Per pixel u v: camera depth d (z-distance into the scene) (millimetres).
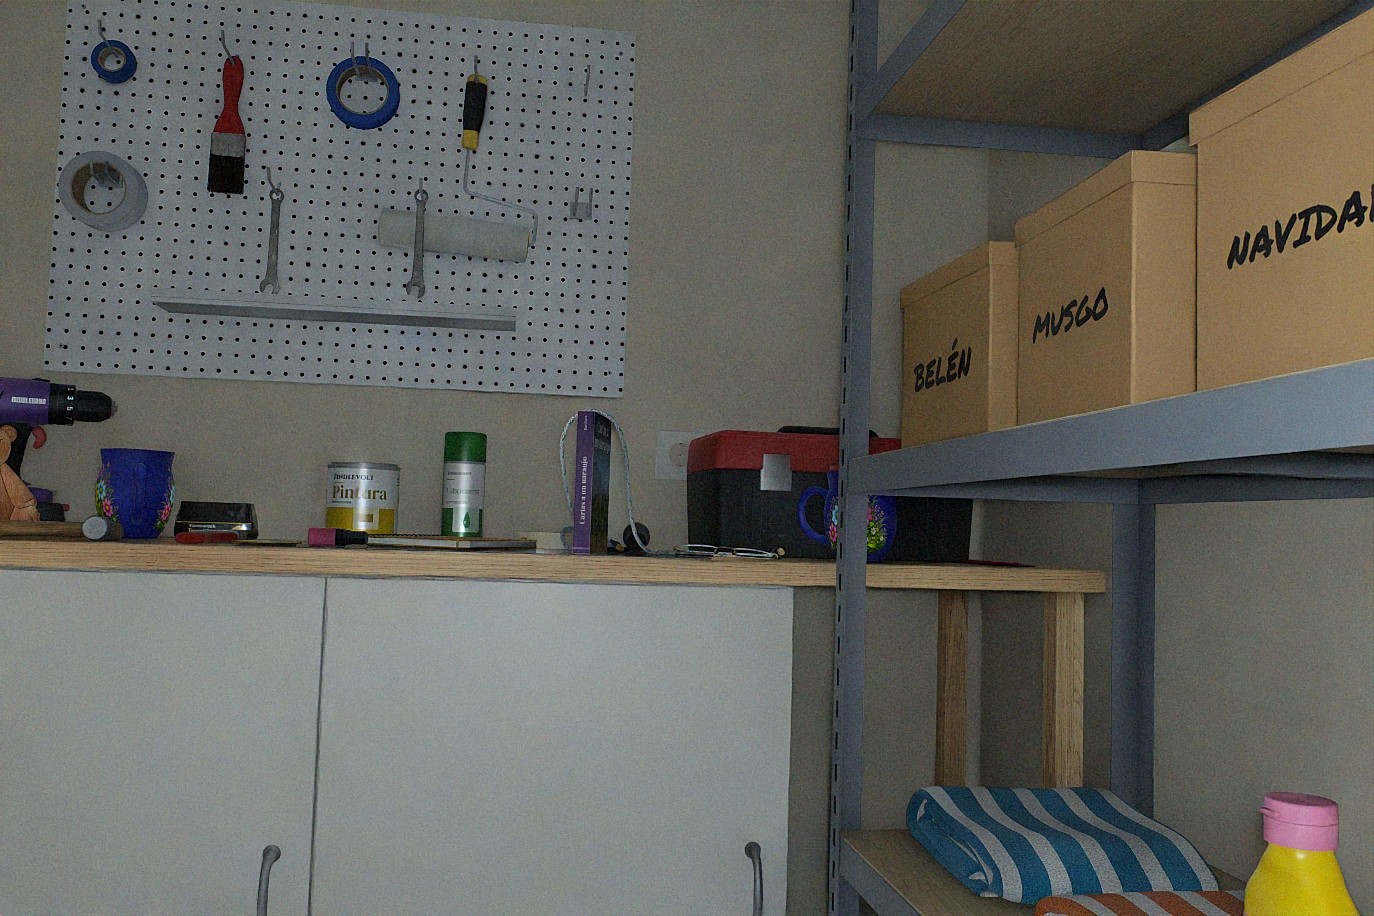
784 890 1486
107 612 1390
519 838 1443
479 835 1436
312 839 1413
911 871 1265
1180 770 1410
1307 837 703
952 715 1970
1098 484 1510
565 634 1465
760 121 2038
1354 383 565
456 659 1445
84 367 1836
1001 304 1160
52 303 1835
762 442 1684
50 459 1840
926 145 2079
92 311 1842
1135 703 1502
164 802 1387
